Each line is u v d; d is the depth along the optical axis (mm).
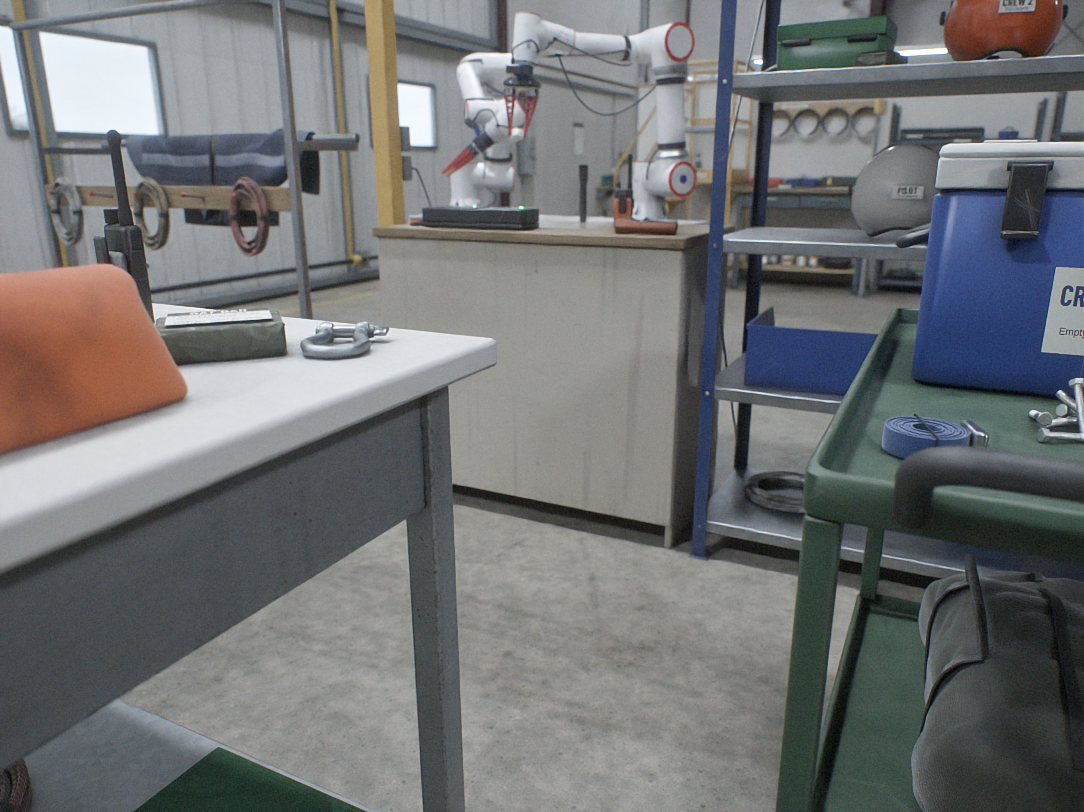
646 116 8265
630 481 2386
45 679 513
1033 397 1037
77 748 1238
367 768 1528
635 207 2857
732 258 8237
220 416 602
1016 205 971
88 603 534
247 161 3084
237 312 814
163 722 1295
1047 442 867
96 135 5519
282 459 677
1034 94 6740
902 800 1168
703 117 8009
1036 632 1113
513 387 2489
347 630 1986
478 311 2476
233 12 6400
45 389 542
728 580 2220
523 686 1769
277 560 687
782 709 1691
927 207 1951
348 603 2109
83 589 529
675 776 1506
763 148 2446
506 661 1859
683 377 2296
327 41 7358
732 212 8118
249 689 1762
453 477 2690
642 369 2276
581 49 2586
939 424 843
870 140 7386
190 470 533
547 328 2382
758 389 2175
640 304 2228
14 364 527
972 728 1000
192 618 613
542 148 11230
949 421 940
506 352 2468
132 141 3369
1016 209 972
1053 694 1011
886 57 1850
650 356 2255
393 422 809
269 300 6991
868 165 2047
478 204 3358
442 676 941
